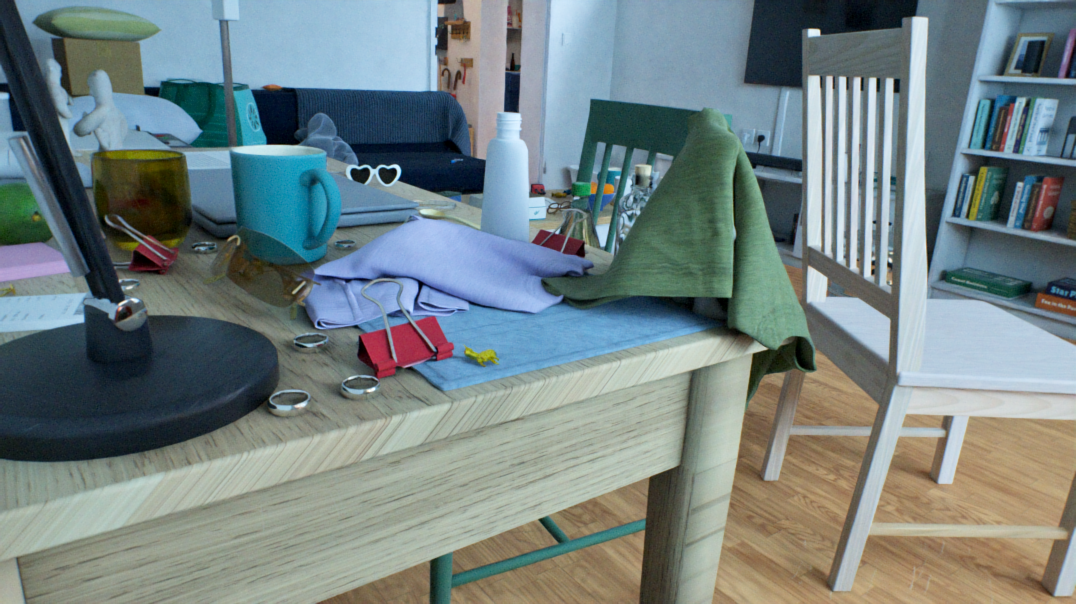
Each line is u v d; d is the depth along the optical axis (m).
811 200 1.593
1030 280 3.314
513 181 0.683
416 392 0.422
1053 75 3.133
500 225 0.699
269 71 3.969
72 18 2.671
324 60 4.123
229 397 0.373
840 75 1.370
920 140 1.163
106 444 0.336
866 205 1.341
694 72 4.730
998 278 3.287
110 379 0.369
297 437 0.366
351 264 0.592
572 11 5.002
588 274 0.677
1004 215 3.362
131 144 1.428
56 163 0.347
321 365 0.452
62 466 0.329
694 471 0.613
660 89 4.985
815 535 1.601
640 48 5.080
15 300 0.515
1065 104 3.113
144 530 0.369
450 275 0.577
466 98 6.238
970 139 3.233
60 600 0.355
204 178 0.936
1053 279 3.240
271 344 0.439
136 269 0.607
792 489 1.776
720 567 1.479
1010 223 3.140
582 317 0.559
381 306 0.456
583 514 1.629
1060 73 2.920
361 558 0.453
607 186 2.624
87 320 0.383
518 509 0.522
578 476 0.550
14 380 0.365
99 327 0.381
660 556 0.665
